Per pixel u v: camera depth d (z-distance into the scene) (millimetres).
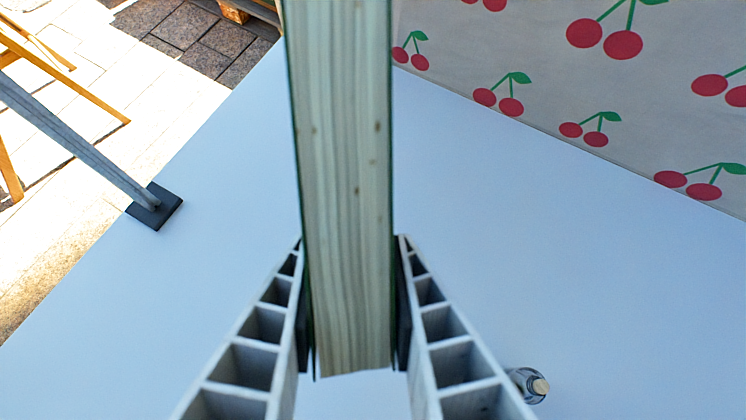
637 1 425
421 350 70
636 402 493
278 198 603
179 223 586
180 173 620
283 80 694
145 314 533
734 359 513
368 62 65
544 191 609
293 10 61
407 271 90
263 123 658
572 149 640
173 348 516
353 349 84
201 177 617
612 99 537
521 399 63
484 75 620
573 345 520
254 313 79
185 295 544
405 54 672
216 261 563
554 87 570
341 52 64
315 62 64
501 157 633
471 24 556
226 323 529
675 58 452
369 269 78
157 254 567
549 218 591
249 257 566
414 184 613
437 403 61
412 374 77
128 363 509
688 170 568
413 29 618
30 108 371
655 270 560
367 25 63
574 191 610
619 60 488
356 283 78
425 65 669
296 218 590
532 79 579
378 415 486
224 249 570
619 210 597
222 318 532
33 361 509
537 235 581
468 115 666
